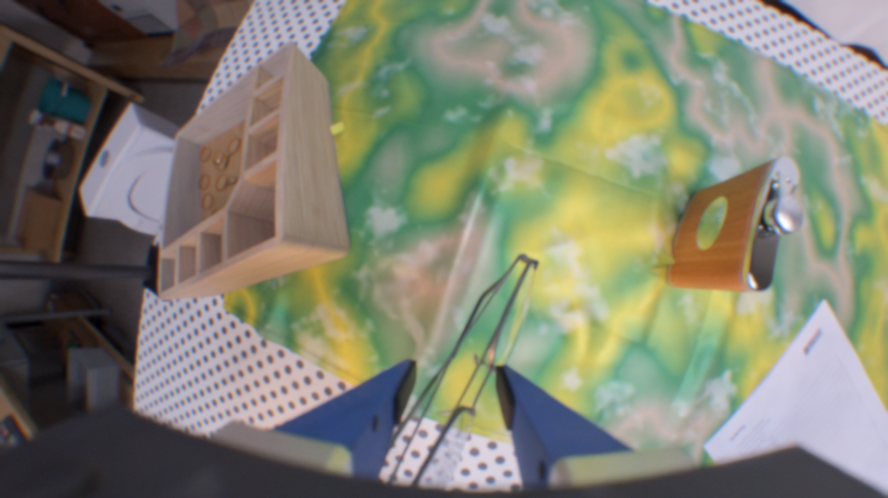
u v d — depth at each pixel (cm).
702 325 21.8
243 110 26.1
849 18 17.4
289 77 19.2
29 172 107.3
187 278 21.2
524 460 5.9
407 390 8.7
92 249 139.4
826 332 19.6
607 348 22.9
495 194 24.1
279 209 16.7
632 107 23.2
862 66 19.3
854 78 19.5
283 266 22.4
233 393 27.2
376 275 25.4
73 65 92.8
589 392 22.9
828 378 19.2
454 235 23.9
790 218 11.2
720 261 15.5
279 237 16.3
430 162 25.3
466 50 25.3
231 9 88.3
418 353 23.8
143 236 130.2
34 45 74.4
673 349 22.1
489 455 23.8
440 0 25.9
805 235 20.4
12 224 104.7
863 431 18.1
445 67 25.5
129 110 46.8
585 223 23.5
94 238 139.4
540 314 23.6
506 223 24.3
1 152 91.2
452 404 24.3
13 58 82.7
